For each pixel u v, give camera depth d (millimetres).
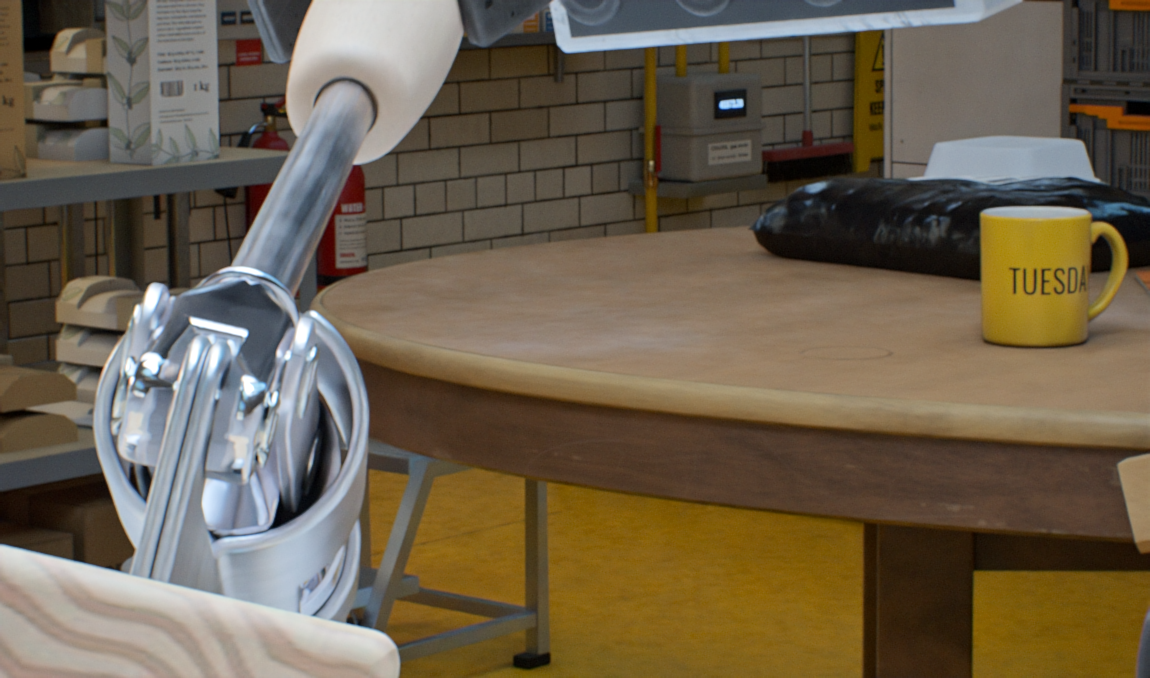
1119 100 6338
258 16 493
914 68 7441
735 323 2499
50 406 5102
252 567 352
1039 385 2182
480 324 2505
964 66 7351
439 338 2431
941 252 2769
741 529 6766
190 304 316
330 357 352
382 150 425
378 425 2471
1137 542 2019
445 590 6209
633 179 9489
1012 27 7255
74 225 7643
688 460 2222
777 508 2186
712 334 2440
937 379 2213
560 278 2789
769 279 2770
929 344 2378
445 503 7076
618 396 2243
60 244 7161
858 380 2211
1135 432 2061
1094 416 2072
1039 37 7211
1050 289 2343
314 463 363
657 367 2278
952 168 3122
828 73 10173
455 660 5650
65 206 7151
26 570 260
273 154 5045
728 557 6488
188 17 4900
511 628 5541
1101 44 6341
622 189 9455
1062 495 2091
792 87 10037
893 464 2139
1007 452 2103
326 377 365
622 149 9440
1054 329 2349
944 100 7397
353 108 410
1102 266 2797
